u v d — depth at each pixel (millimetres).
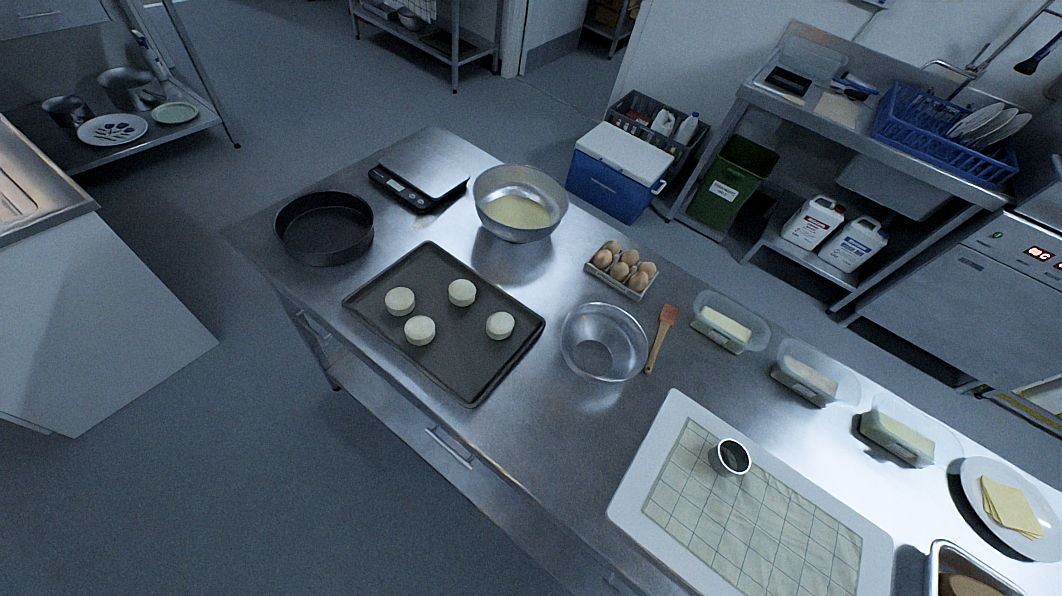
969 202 1807
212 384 1555
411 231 979
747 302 2263
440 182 1050
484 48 3137
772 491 724
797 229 2211
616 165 2277
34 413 1226
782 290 2365
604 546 642
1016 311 1721
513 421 739
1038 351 1761
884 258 2202
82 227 1066
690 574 627
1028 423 2061
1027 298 1673
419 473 1482
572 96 3373
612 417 774
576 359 833
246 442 1454
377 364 765
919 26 1878
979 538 744
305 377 1627
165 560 1229
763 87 1872
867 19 1963
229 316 1732
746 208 2802
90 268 1133
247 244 881
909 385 2088
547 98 3288
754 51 2298
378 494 1421
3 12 1443
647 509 673
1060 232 1534
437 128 1252
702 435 767
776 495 720
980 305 1784
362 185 1048
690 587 627
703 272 2352
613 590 702
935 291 1853
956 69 1768
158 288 1320
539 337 856
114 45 2179
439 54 2963
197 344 1566
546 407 765
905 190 1823
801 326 2217
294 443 1477
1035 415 2084
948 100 1902
